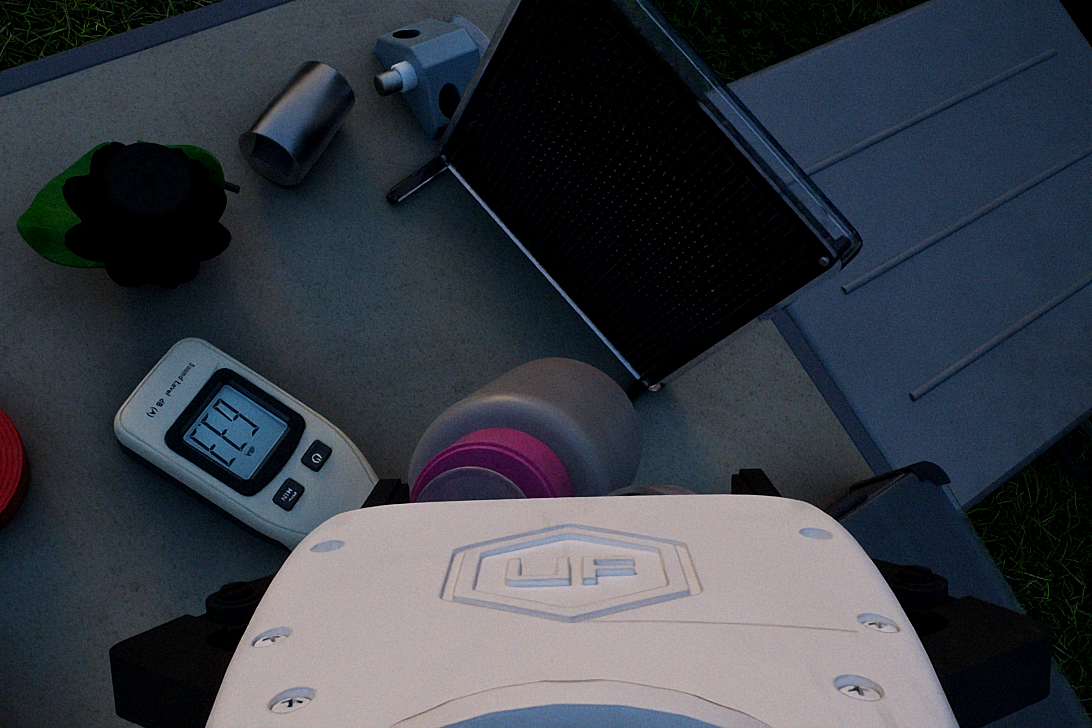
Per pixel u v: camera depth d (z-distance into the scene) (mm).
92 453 387
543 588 152
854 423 507
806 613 140
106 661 368
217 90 448
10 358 387
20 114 416
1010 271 670
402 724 101
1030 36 748
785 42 1557
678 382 481
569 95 387
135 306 408
